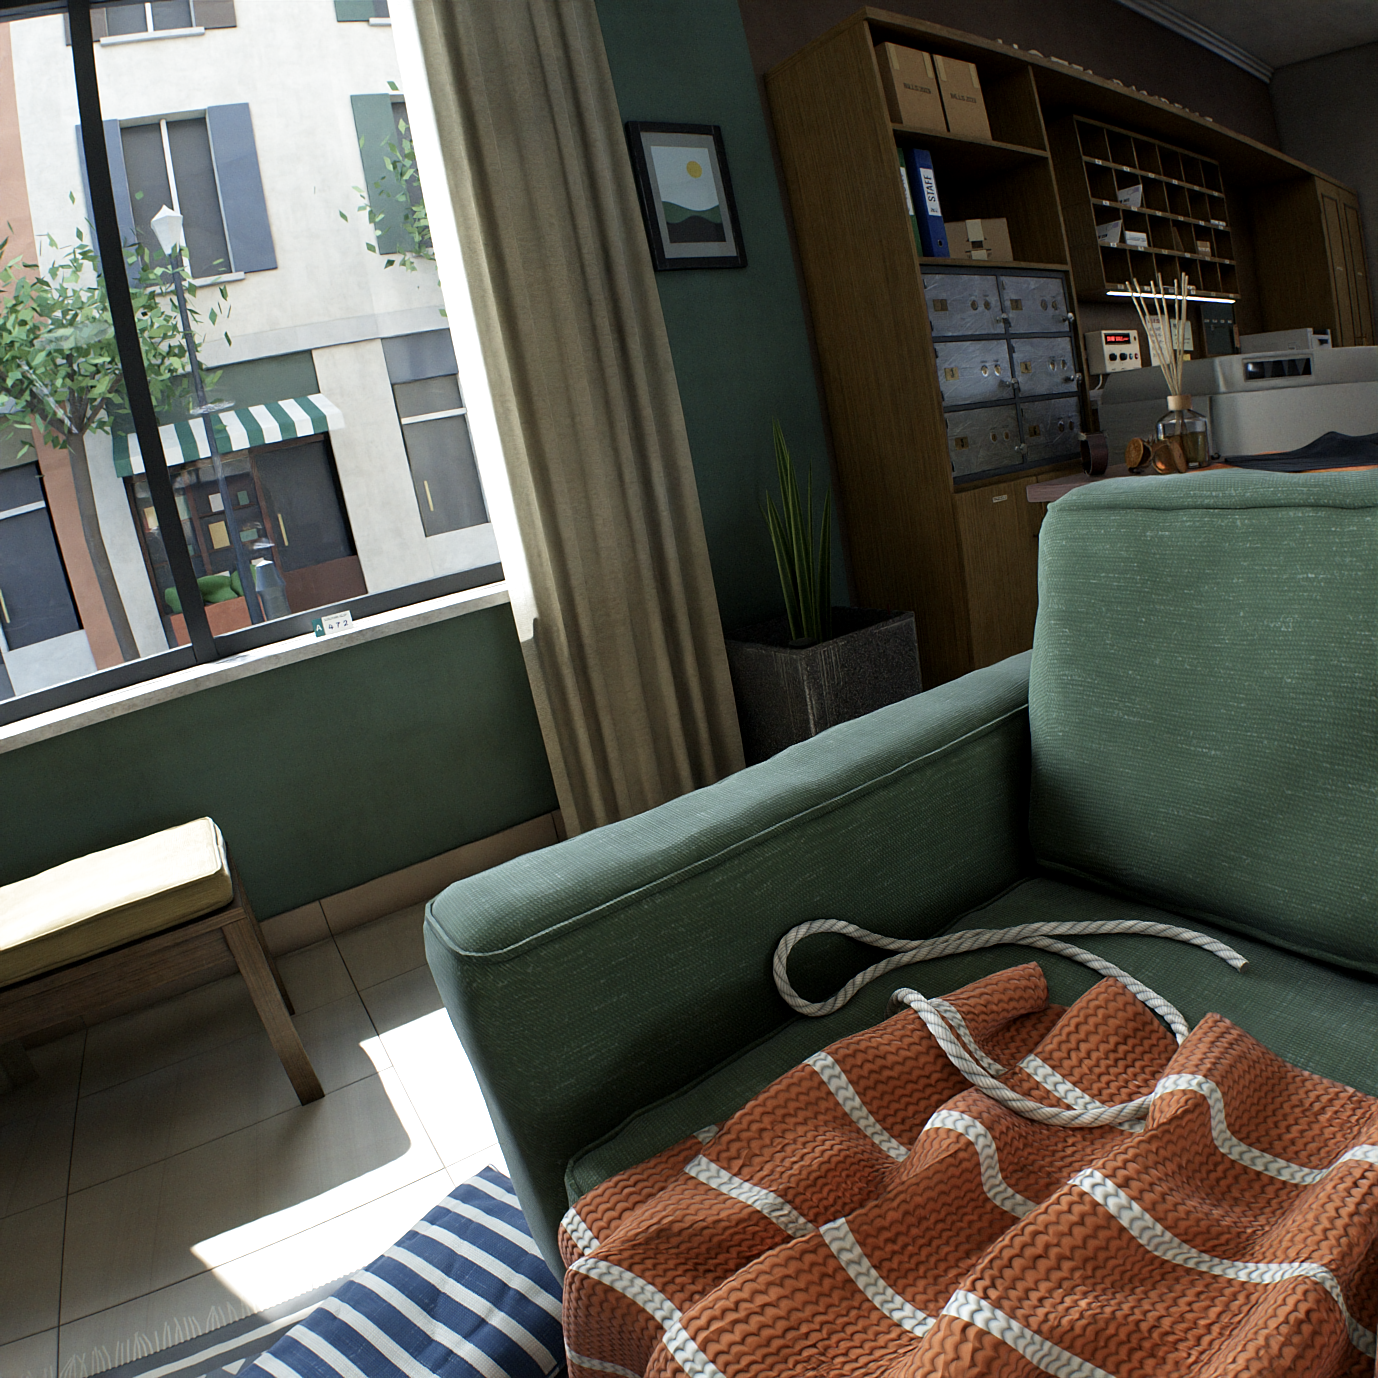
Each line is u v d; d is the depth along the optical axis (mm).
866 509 2469
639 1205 508
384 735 1953
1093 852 742
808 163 2175
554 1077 613
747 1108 517
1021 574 2353
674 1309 431
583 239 1800
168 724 1700
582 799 2047
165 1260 1005
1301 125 3869
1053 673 754
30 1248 1020
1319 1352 277
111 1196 1139
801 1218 460
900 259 2043
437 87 1562
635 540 1988
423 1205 1085
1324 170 3876
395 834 1999
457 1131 1232
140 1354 839
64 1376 795
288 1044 1310
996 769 819
